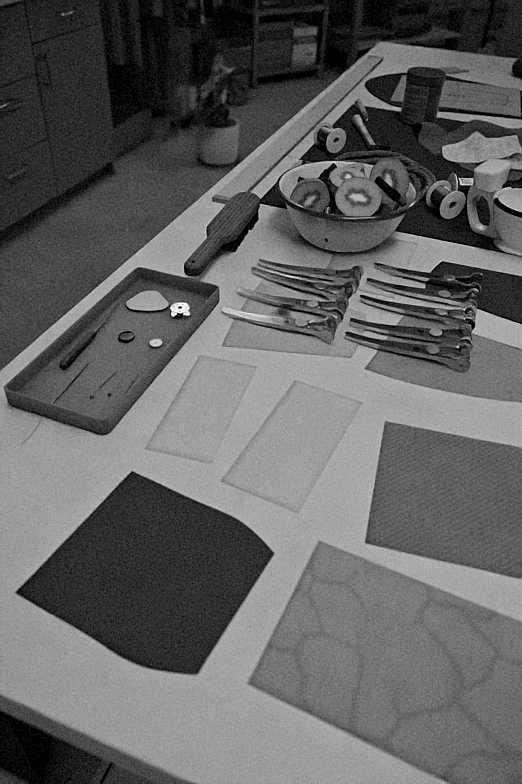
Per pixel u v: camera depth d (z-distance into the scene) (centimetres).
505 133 122.1
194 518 53.0
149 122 369.9
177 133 381.6
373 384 67.3
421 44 566.6
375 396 65.9
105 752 40.8
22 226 282.9
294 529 52.7
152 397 64.5
